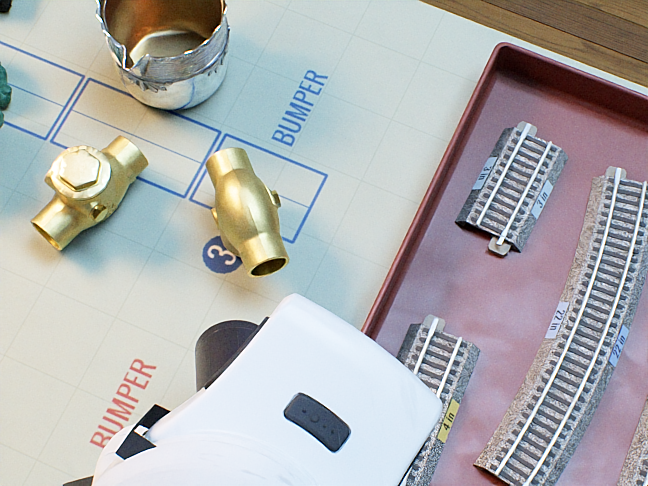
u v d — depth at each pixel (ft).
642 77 6.085
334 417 1.320
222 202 2.535
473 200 2.708
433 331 2.581
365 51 2.883
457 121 2.820
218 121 2.807
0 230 2.698
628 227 2.683
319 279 2.670
